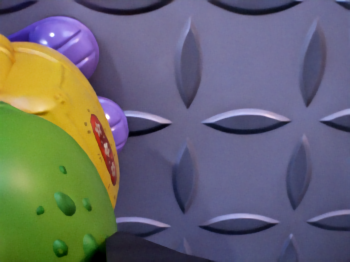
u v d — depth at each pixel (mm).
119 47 170
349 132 189
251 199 196
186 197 193
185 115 181
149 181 189
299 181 195
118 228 196
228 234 201
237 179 192
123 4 165
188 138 184
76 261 95
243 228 201
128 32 168
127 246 82
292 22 172
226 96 180
